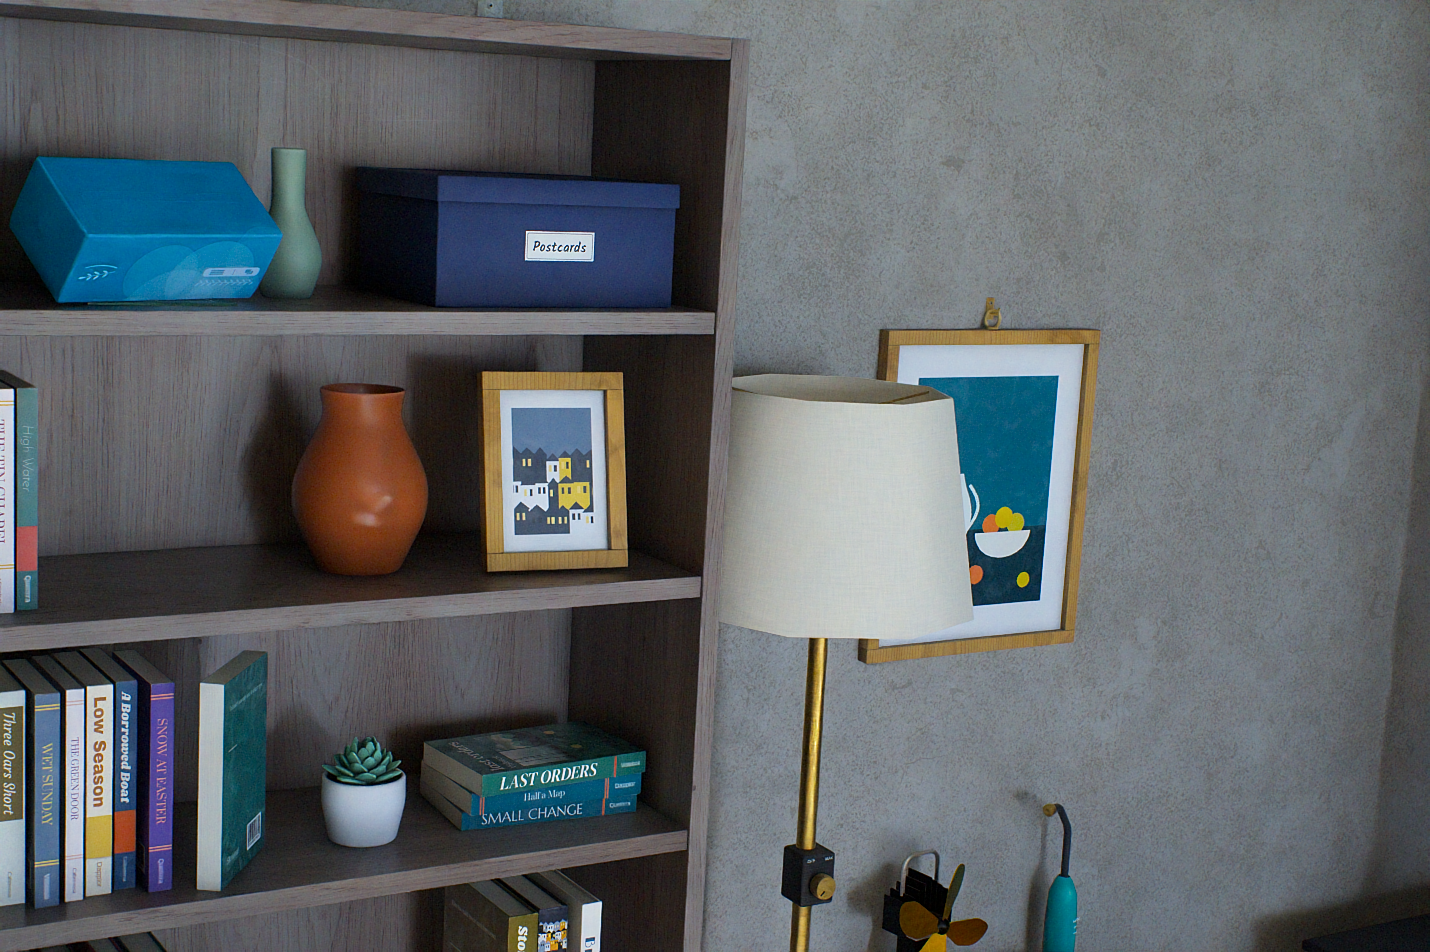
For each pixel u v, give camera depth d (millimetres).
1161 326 2822
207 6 1782
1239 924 3098
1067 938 2815
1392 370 3071
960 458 2667
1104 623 2858
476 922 2201
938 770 2748
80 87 2015
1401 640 3180
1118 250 2760
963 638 2720
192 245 1838
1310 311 2963
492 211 1997
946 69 2569
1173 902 3018
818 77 2475
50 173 1787
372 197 2097
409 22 1877
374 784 2087
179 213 1844
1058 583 2789
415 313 1931
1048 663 2817
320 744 2258
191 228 1835
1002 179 2642
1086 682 2859
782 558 2166
